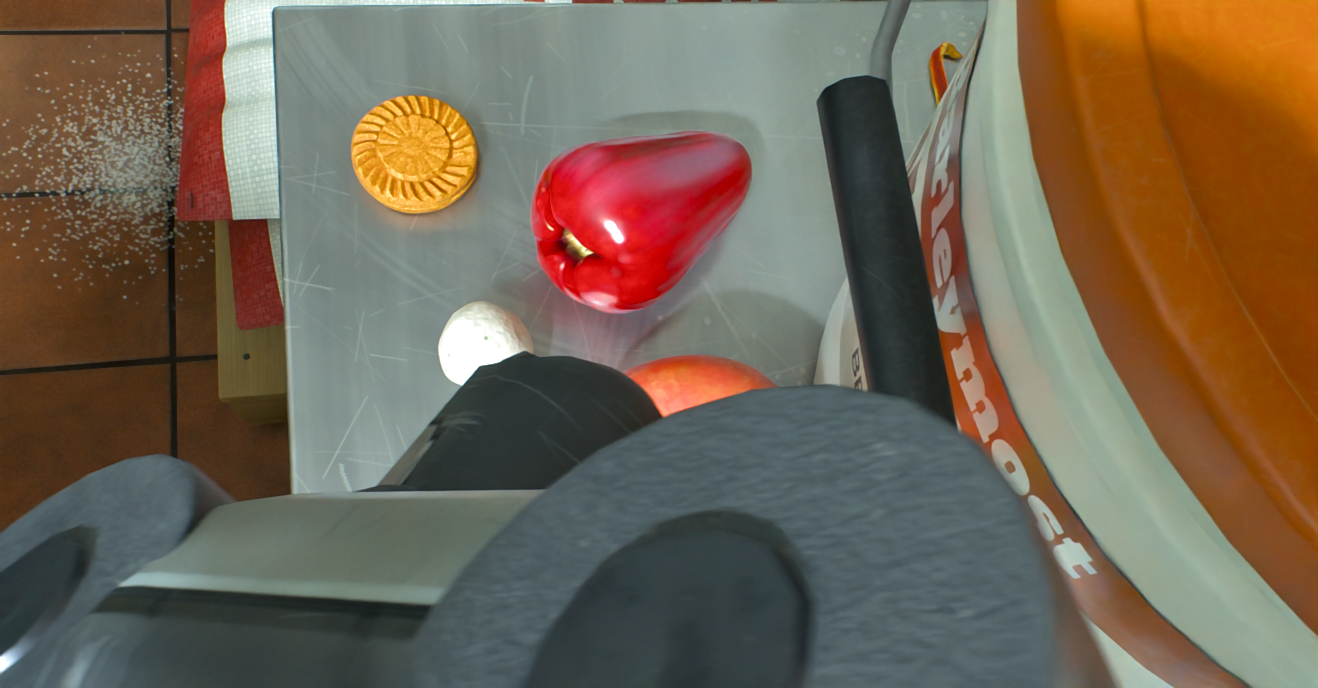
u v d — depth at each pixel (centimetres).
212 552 5.1
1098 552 23.6
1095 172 17.4
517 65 44.5
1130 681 27.9
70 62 130.5
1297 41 19.5
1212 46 19.1
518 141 43.5
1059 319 20.5
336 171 41.7
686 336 42.7
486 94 43.8
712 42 46.6
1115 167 17.2
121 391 121.3
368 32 43.6
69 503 6.2
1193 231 17.0
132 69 131.8
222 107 95.4
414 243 41.5
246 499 120.7
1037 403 23.0
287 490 121.8
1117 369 18.2
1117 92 17.5
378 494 5.3
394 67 43.4
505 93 44.0
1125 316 17.5
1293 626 19.6
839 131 24.3
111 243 125.4
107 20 132.7
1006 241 21.3
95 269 124.3
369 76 43.1
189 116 98.1
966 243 25.0
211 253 127.5
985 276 24.0
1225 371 16.5
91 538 5.8
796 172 45.6
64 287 123.1
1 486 116.2
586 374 11.0
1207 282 16.8
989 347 24.4
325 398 39.3
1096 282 18.0
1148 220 17.0
